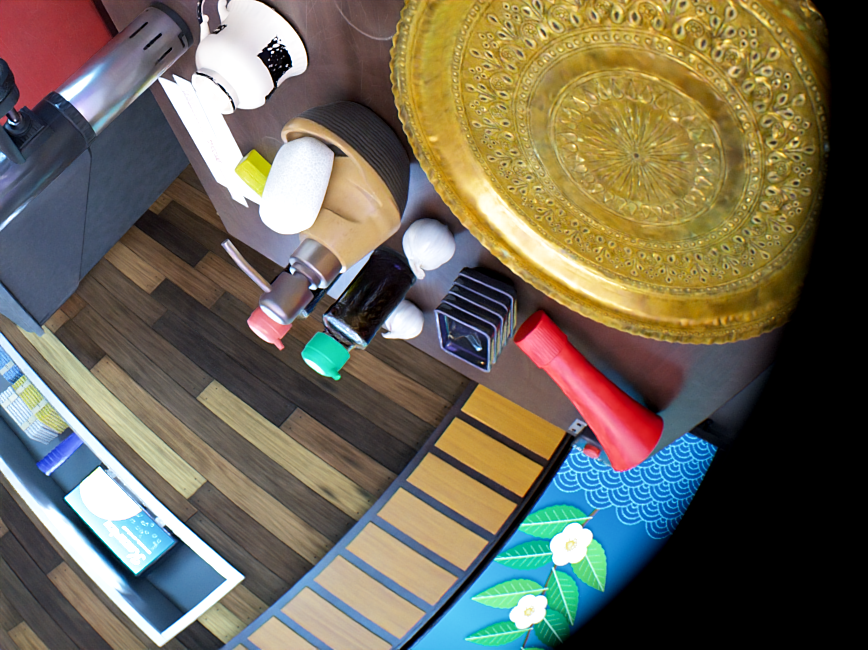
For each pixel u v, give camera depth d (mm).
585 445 515
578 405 422
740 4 172
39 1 1262
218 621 1450
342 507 1608
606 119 289
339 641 1189
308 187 451
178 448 1996
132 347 2380
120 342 2417
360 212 453
